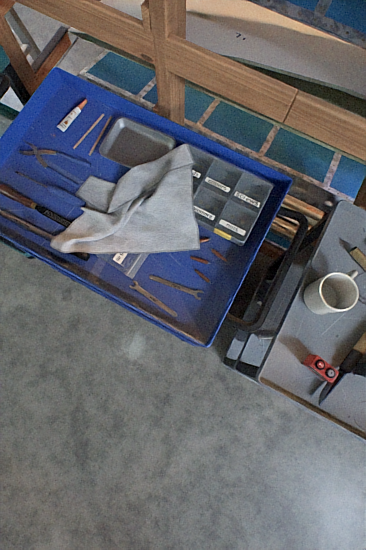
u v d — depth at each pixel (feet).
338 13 2.056
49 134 3.034
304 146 3.959
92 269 2.745
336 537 4.560
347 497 4.671
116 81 4.063
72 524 4.604
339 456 4.791
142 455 4.800
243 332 4.650
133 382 5.030
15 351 5.137
